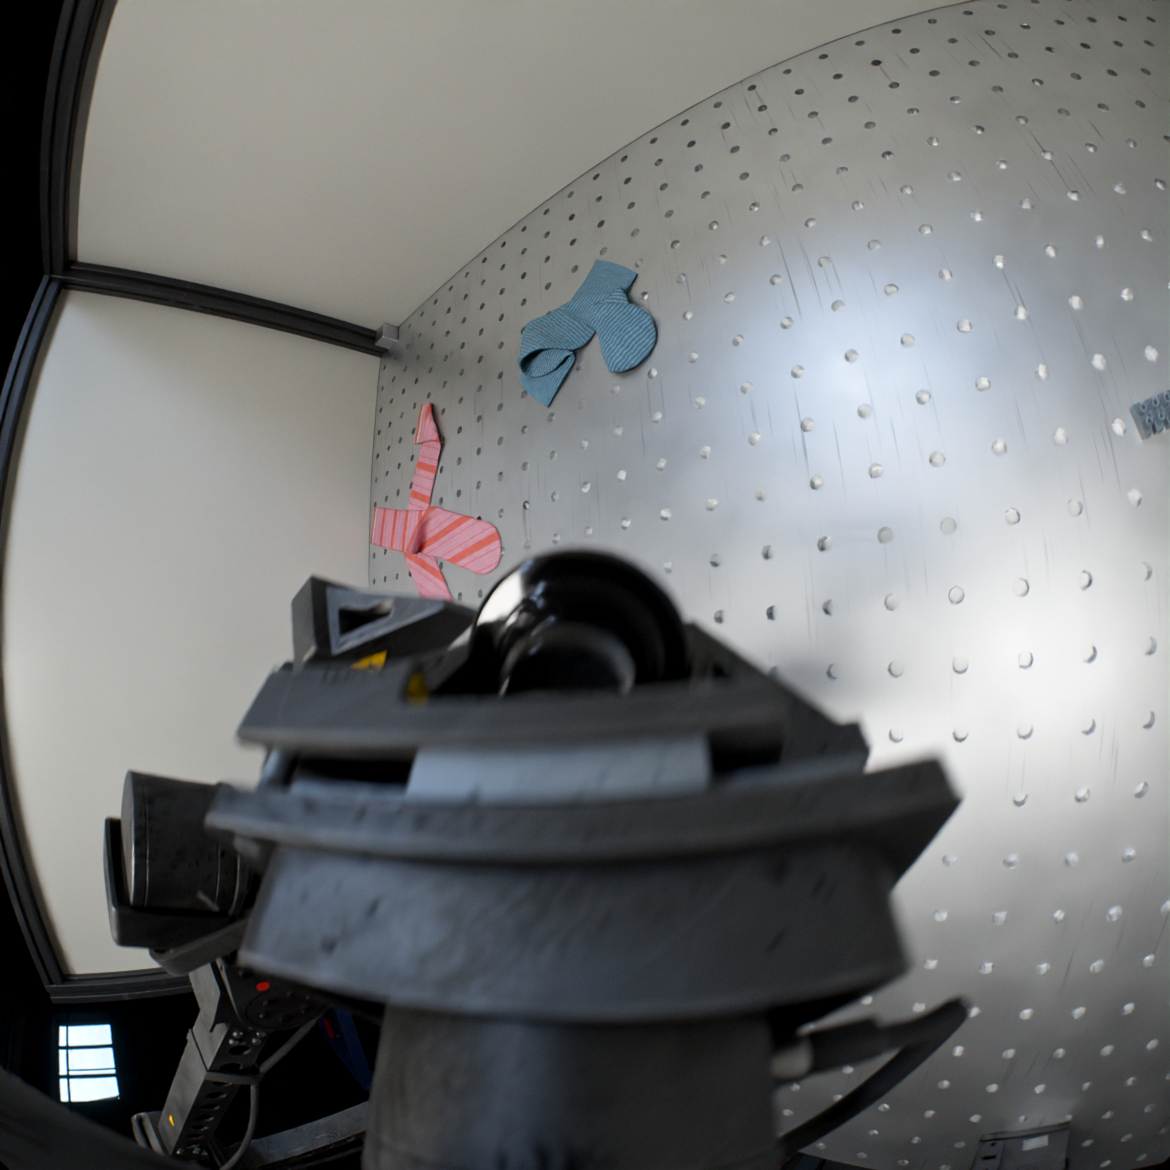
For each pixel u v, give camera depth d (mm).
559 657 110
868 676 352
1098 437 230
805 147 379
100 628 576
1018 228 251
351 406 959
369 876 54
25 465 481
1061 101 180
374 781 75
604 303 523
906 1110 234
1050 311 246
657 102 471
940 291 309
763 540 422
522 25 348
